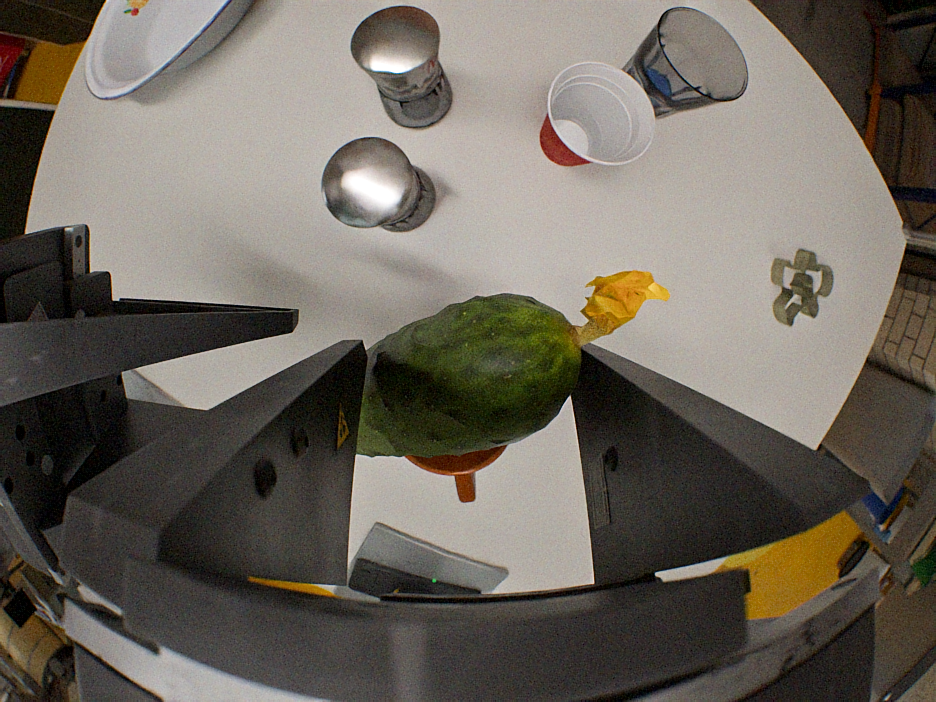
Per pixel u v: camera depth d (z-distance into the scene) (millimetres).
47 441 50
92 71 174
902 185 704
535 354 92
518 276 355
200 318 78
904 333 832
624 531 74
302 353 375
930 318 686
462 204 334
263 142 306
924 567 697
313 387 72
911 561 751
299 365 84
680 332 374
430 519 442
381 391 116
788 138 299
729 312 368
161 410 105
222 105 287
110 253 327
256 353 374
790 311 357
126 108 266
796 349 384
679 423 57
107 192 300
